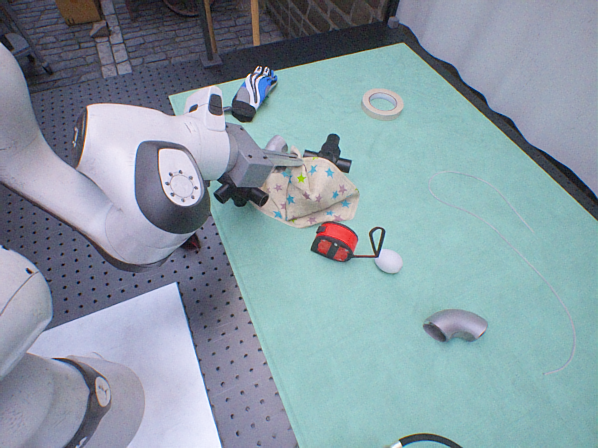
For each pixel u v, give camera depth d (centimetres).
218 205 70.1
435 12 99.0
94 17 267.6
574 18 67.9
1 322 20.7
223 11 288.1
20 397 28.6
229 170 48.3
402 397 51.5
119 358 51.8
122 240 36.6
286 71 97.5
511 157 81.8
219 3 296.1
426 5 103.7
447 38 99.3
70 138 79.2
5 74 28.8
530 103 83.3
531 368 54.5
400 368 53.8
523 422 50.1
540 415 50.7
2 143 31.1
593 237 69.6
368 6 162.2
